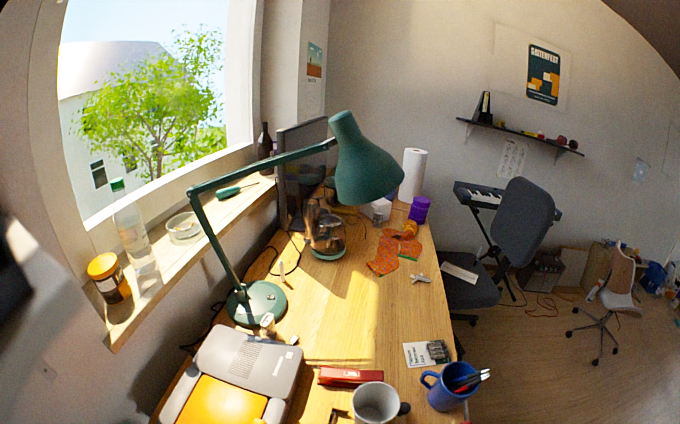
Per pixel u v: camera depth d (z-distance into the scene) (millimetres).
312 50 1132
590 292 1486
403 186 1286
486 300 1050
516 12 996
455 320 1490
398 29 1257
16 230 76
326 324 597
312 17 1008
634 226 1436
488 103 1267
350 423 373
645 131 997
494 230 1238
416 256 877
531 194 962
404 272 798
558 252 1737
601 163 1318
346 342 552
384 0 1165
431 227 1895
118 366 286
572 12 814
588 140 1277
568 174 1453
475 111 1344
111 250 444
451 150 1588
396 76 1418
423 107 1486
